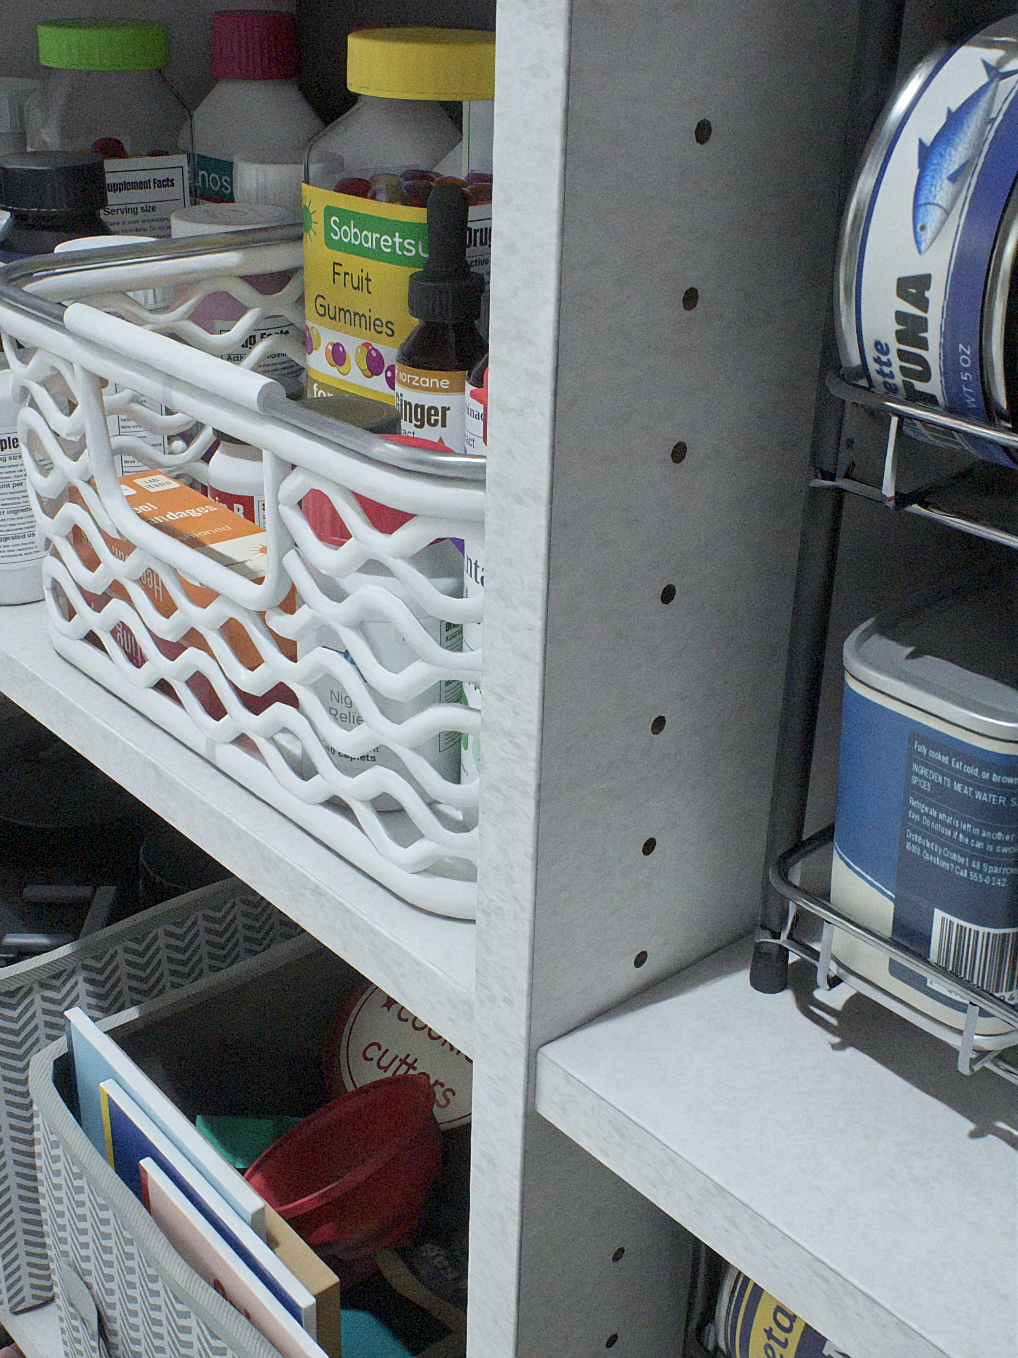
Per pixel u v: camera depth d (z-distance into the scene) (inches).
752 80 12.55
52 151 27.49
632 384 12.85
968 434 11.93
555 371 12.25
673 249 12.63
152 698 20.30
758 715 15.58
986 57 11.69
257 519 21.90
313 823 18.01
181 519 20.58
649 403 13.06
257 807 18.84
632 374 12.81
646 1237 17.63
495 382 12.76
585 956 15.10
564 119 11.47
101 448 19.19
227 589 17.74
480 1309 16.94
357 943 17.15
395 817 18.34
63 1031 29.23
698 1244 17.69
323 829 17.88
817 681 14.50
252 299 23.56
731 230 12.98
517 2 11.47
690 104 12.21
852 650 13.45
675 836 15.38
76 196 26.50
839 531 13.98
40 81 30.69
